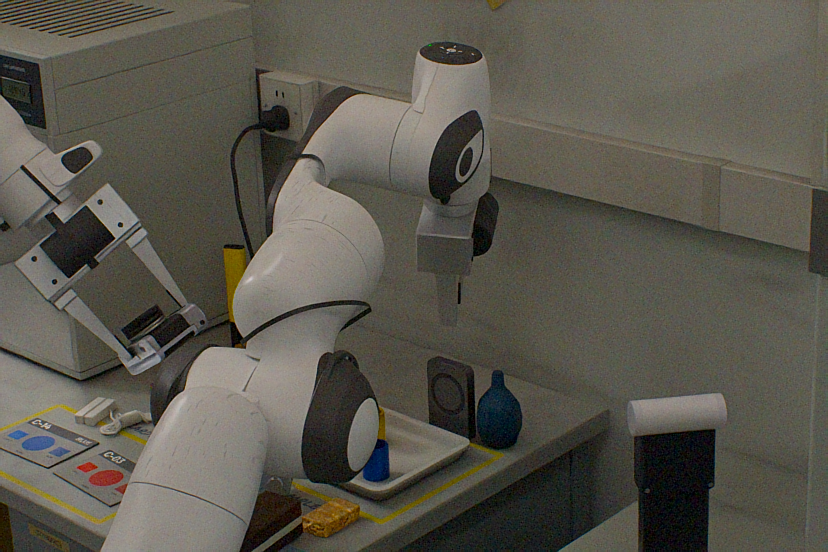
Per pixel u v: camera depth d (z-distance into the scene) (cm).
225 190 255.5
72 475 218.4
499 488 216.2
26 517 219.3
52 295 192.7
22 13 252.0
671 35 209.2
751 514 203.2
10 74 233.3
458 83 189.6
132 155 241.5
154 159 244.5
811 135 200.0
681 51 208.9
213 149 252.1
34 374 248.1
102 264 241.7
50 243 191.2
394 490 210.1
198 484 149.1
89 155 193.1
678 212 212.9
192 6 252.0
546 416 229.1
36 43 234.9
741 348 215.5
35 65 228.8
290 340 161.8
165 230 248.8
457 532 215.9
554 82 223.7
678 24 208.1
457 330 249.0
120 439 227.9
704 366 220.3
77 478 217.6
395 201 250.0
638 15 211.7
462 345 249.2
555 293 234.1
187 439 150.7
